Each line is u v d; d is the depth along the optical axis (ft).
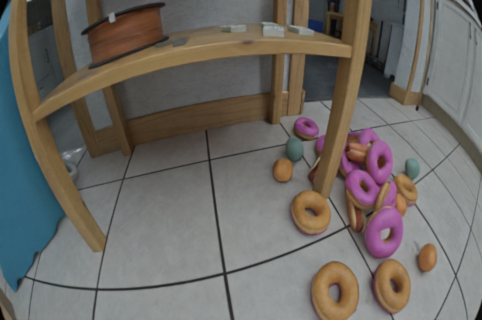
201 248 1.230
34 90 0.521
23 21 0.282
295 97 2.390
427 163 1.713
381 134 2.200
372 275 0.976
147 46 0.899
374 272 0.984
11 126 0.596
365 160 1.424
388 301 0.736
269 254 1.186
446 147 1.977
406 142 2.064
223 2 1.650
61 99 0.579
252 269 1.119
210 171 1.789
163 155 1.993
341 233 1.241
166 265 1.132
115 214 1.415
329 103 2.865
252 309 0.945
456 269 0.673
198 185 1.657
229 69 2.052
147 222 1.373
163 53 0.665
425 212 1.212
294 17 1.832
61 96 0.573
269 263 1.141
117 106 1.721
